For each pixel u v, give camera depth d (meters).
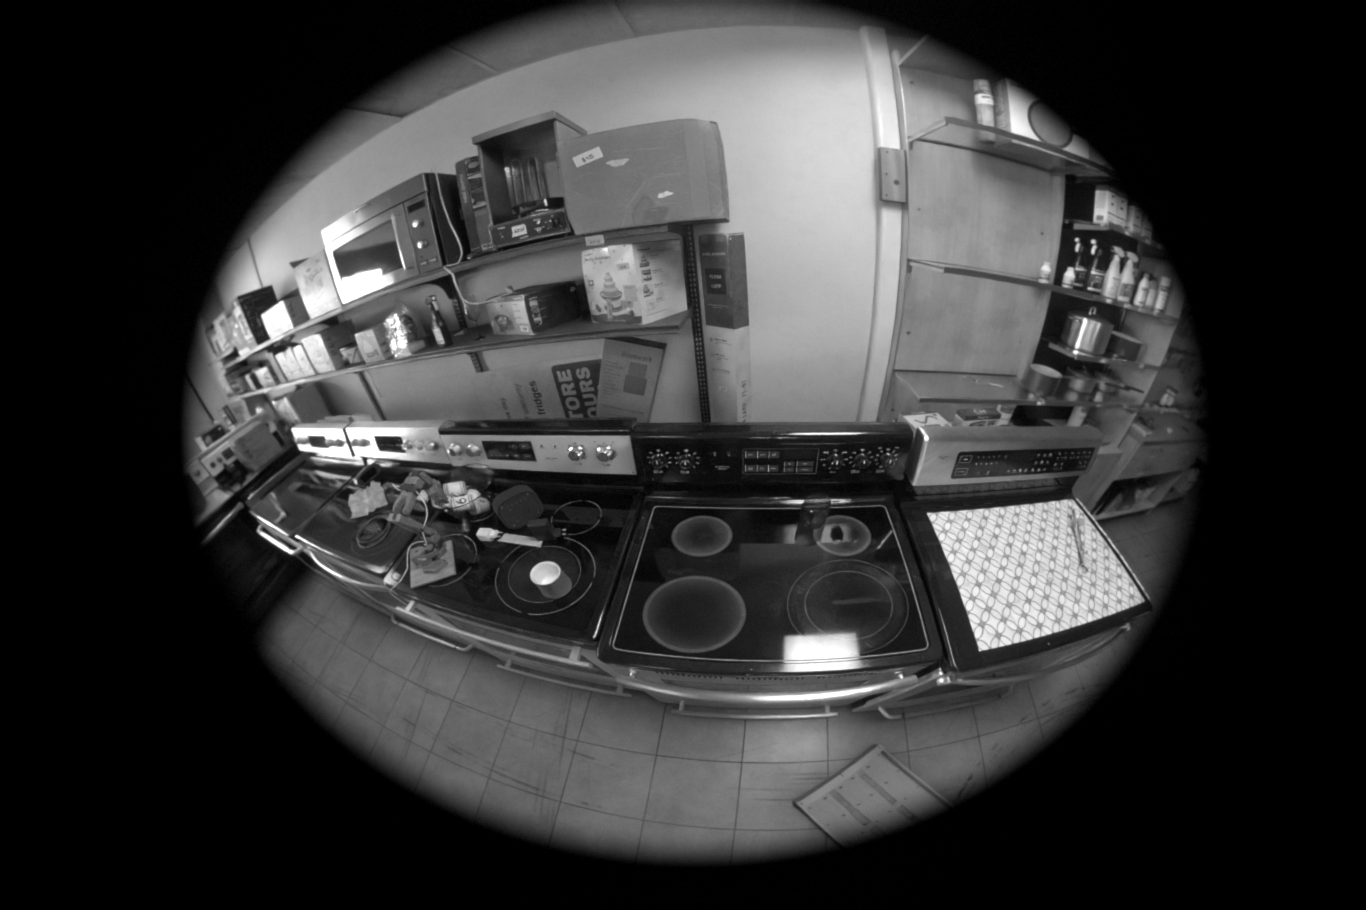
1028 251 0.984
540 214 0.930
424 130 0.934
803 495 1.032
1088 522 0.723
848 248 1.242
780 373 1.645
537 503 1.024
